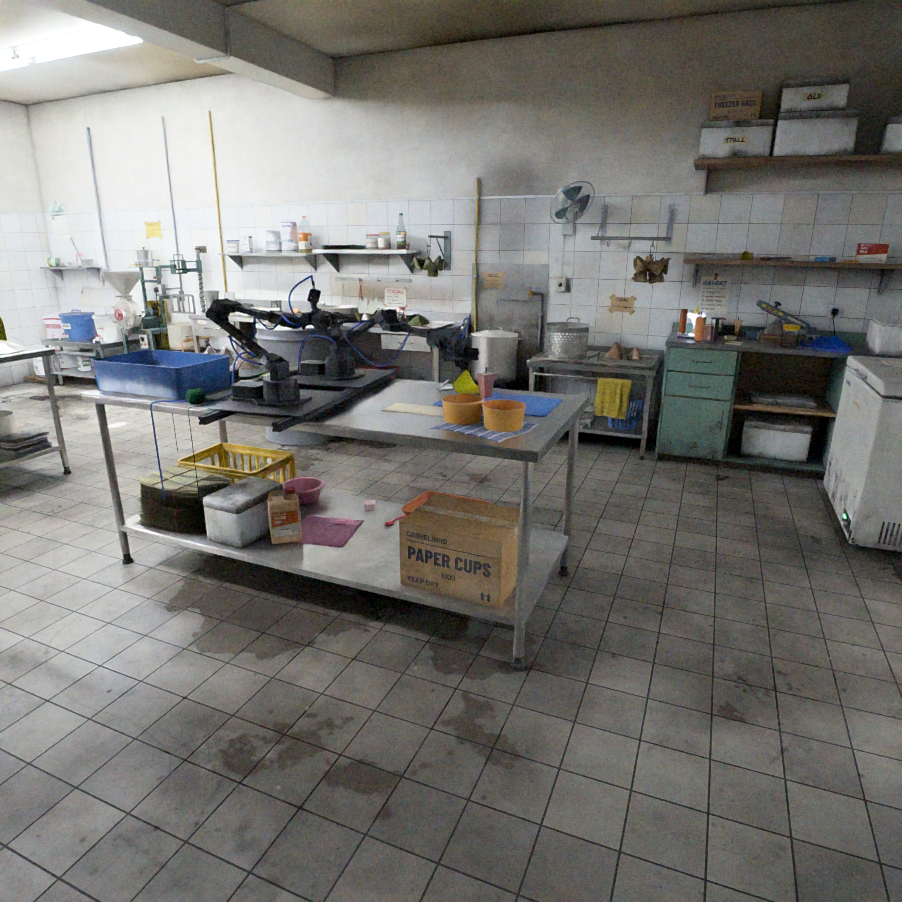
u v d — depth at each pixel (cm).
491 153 467.9
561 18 402.8
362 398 249.7
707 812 158.9
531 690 204.6
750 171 406.3
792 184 399.2
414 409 232.0
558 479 394.9
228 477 294.0
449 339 239.1
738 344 392.7
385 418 220.3
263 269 578.1
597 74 424.6
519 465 420.1
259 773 170.5
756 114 371.0
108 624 237.9
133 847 147.7
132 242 631.2
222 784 166.6
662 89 412.1
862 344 402.1
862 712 193.6
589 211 453.0
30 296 668.4
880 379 283.3
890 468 281.7
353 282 545.4
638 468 415.9
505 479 394.3
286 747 179.8
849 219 392.5
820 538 314.5
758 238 415.9
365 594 261.5
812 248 405.2
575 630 237.4
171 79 548.5
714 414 404.7
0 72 513.5
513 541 219.1
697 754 177.9
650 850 148.6
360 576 236.4
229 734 184.3
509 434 201.5
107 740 180.8
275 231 543.7
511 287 491.5
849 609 251.0
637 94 418.8
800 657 221.0
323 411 229.3
